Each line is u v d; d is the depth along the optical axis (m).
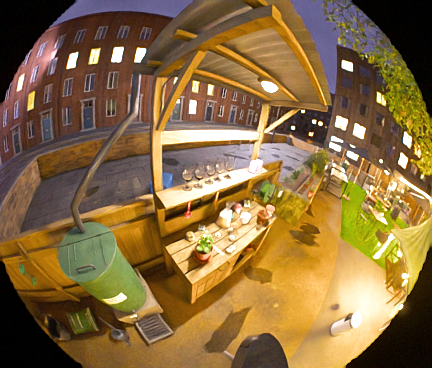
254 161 1.362
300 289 1.375
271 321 1.009
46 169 2.327
